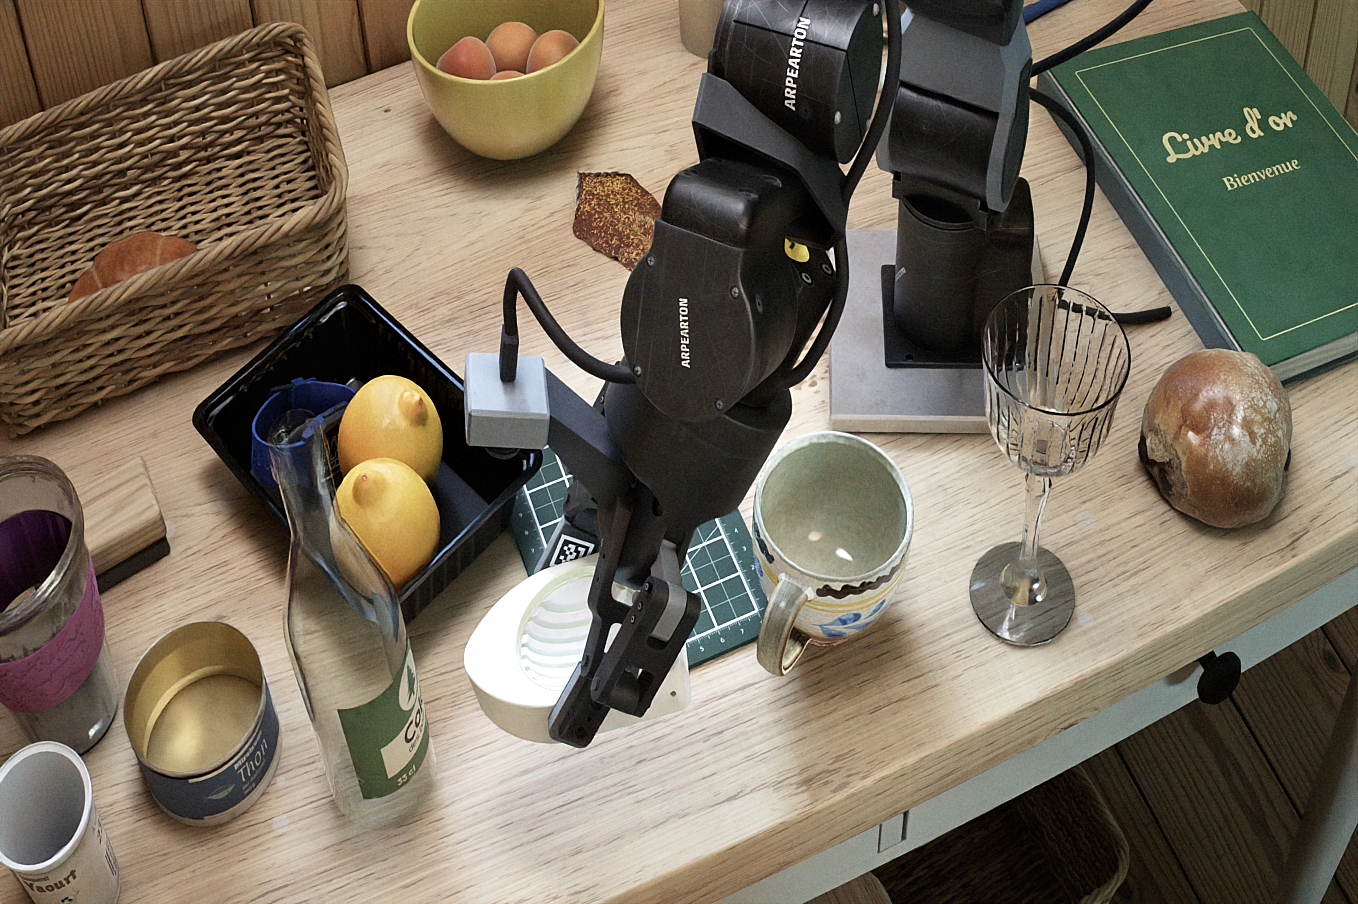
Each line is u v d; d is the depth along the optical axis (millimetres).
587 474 678
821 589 798
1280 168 1063
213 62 1107
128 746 829
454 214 1098
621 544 686
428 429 894
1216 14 1227
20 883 719
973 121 876
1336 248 1009
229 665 848
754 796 803
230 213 1113
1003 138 868
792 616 791
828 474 871
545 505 925
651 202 1093
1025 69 866
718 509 671
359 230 1093
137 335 971
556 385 676
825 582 795
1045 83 1139
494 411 646
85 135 1083
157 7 1103
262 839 792
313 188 1125
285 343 959
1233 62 1143
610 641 755
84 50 1094
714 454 652
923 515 914
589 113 1163
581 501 740
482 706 745
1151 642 852
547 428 655
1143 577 878
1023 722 837
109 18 1090
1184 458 883
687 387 590
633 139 1142
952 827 956
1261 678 1760
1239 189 1049
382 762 762
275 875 779
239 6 1134
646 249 1055
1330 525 893
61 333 937
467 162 1134
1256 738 1711
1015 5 841
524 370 668
